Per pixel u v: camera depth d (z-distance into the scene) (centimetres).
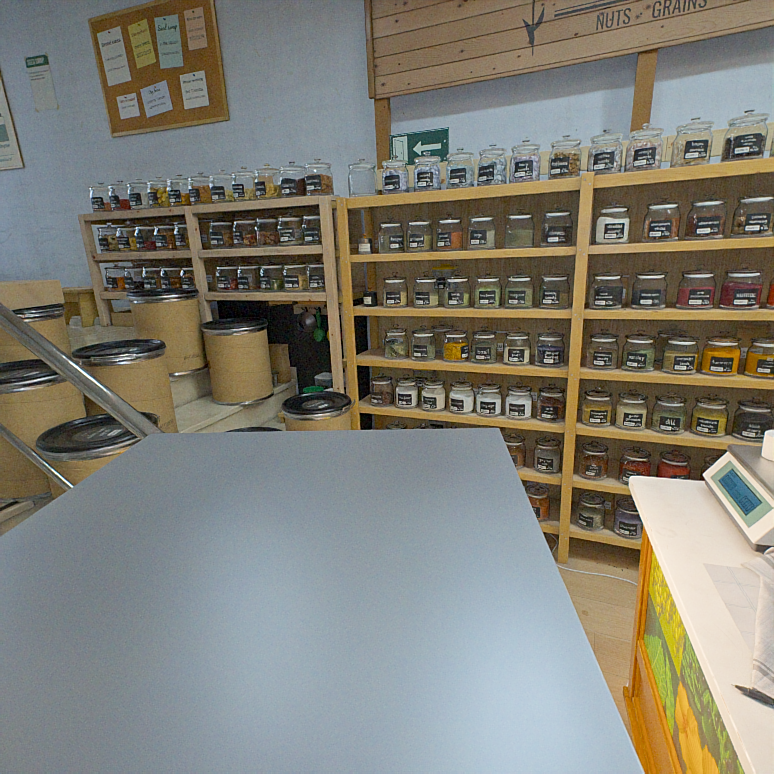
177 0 278.5
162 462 74.8
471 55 219.5
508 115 230.7
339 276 259.8
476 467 68.5
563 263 235.3
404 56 230.2
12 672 38.4
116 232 342.2
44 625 43.0
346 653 38.3
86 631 42.0
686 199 210.8
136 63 299.1
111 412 129.0
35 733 33.5
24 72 335.1
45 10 315.3
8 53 335.9
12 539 56.3
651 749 138.3
